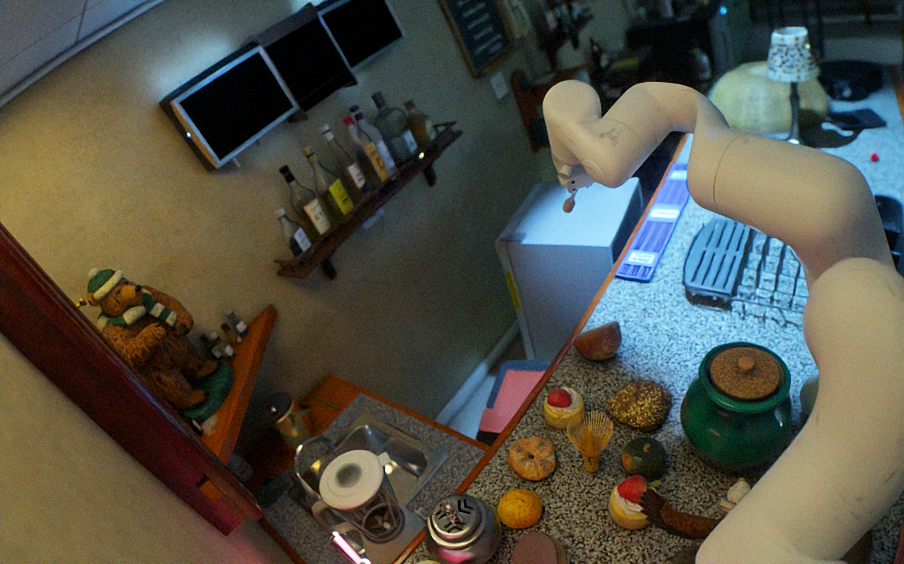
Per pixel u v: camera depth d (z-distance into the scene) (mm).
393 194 1450
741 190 242
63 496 229
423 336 1919
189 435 533
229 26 1195
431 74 1560
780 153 203
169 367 1206
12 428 242
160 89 1178
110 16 999
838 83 571
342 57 1276
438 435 1220
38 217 1147
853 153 516
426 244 1782
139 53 1118
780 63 547
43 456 252
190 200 1319
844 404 151
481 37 1608
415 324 1876
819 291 170
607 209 1269
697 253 698
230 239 1411
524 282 1568
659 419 584
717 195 271
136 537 279
